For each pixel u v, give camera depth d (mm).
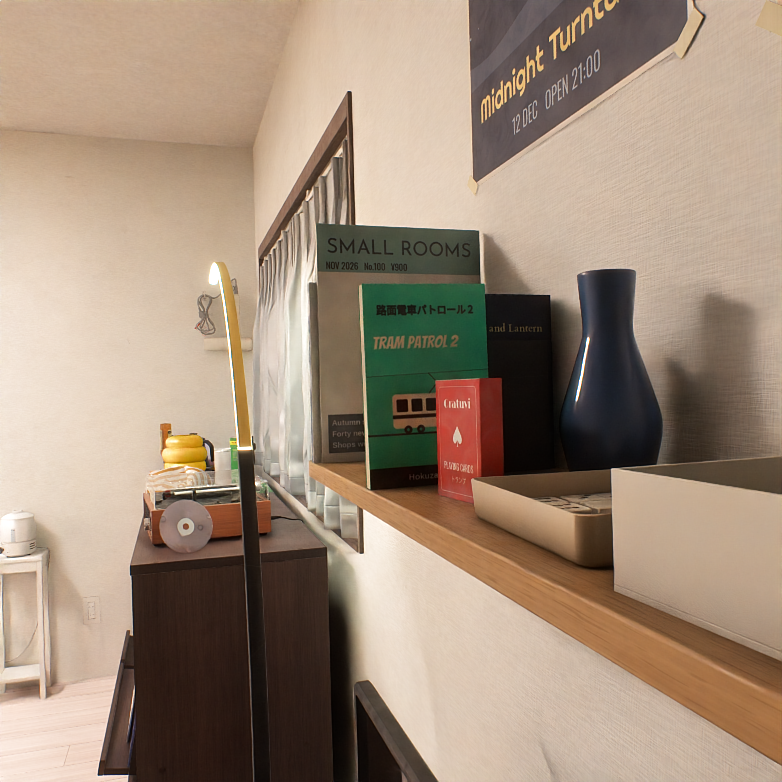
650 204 587
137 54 2398
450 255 887
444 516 473
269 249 2959
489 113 874
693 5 532
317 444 843
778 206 464
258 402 3138
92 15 2145
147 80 2599
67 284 3109
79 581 3118
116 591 3164
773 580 218
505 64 829
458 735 1031
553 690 763
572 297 706
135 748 1507
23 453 3055
